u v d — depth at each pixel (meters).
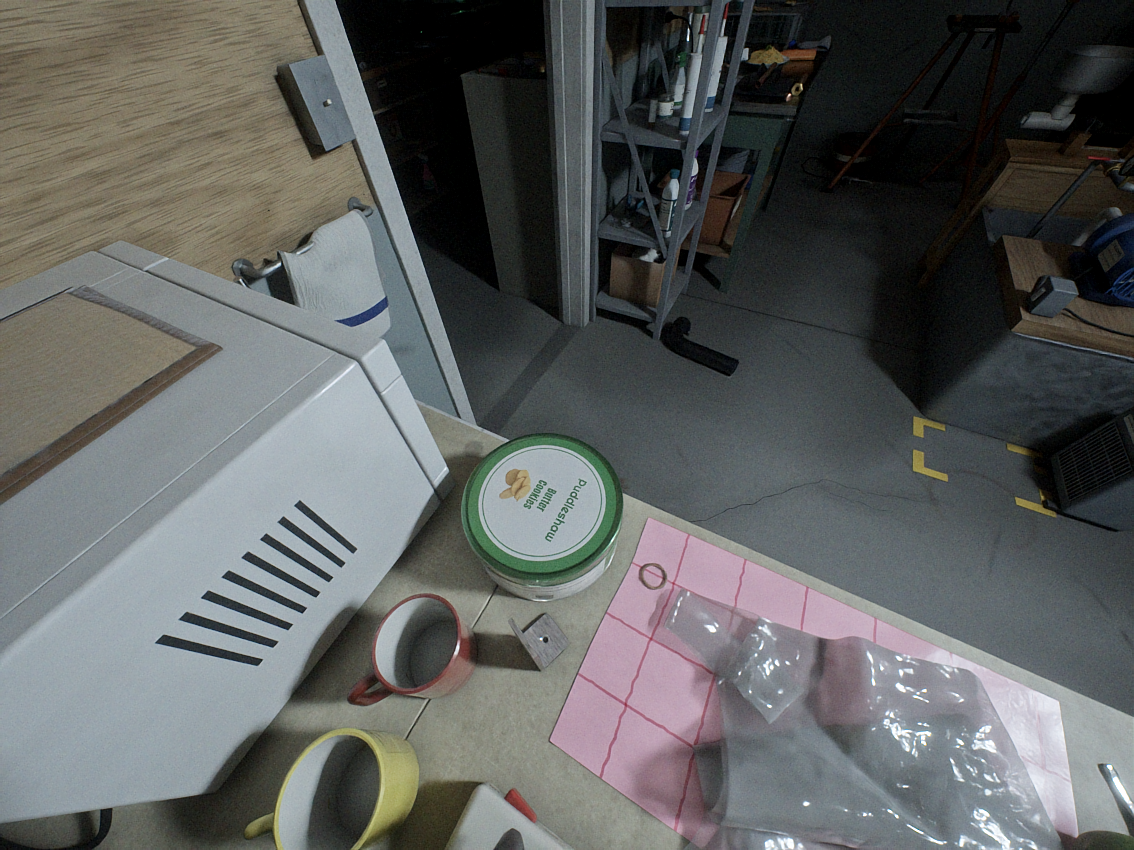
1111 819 0.327
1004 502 1.423
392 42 2.855
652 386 1.870
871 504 1.447
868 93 3.133
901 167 3.202
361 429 0.359
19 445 0.279
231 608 0.305
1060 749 0.354
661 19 1.645
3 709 0.208
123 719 0.264
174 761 0.309
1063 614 1.197
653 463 1.608
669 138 1.430
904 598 1.248
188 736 0.312
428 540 0.511
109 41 0.474
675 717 0.384
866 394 1.767
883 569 1.305
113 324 0.366
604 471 0.469
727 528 1.422
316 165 0.720
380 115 2.993
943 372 1.631
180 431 0.290
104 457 0.279
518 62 1.548
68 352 0.346
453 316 2.301
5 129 0.434
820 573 1.309
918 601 1.241
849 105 3.229
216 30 0.549
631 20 1.509
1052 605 1.213
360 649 0.437
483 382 1.951
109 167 0.508
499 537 0.426
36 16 0.427
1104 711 0.369
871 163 3.282
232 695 0.336
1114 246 1.289
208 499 0.263
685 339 1.950
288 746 0.388
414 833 0.345
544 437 0.506
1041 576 1.265
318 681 0.420
